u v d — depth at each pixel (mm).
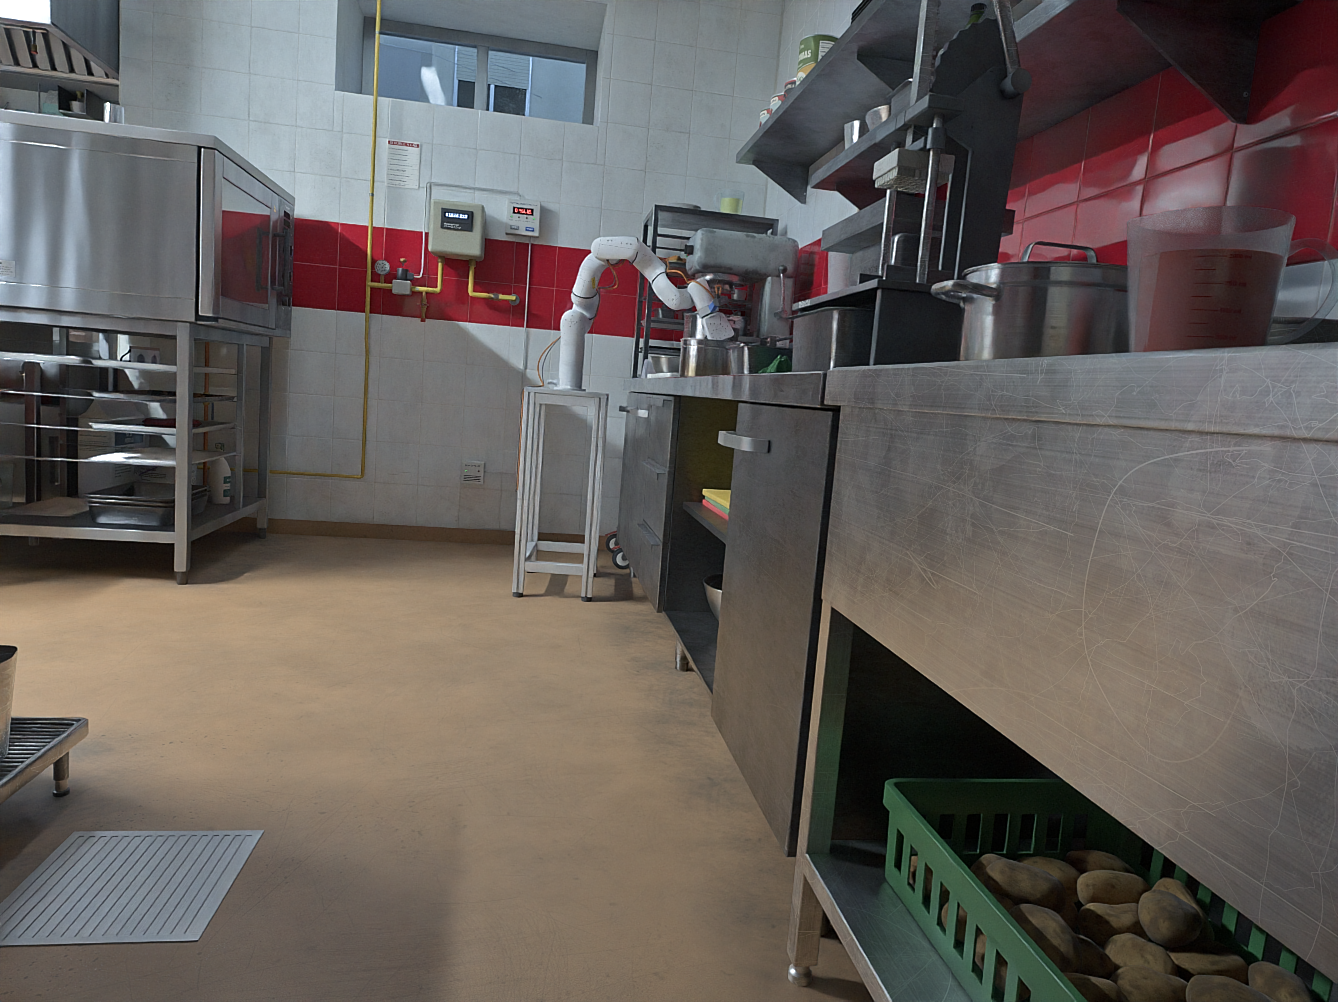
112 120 2839
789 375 1309
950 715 1262
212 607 2795
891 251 1669
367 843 1478
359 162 3927
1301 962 1021
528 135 4031
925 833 1002
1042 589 652
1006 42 1316
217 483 3637
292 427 4028
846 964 1260
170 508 3083
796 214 3727
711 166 4186
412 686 2235
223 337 3265
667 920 1330
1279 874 438
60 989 1086
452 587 3318
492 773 1779
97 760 1696
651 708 2217
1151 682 534
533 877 1417
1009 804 1157
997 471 724
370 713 2038
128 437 3633
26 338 3239
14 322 3051
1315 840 420
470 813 1608
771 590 1404
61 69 3877
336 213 3939
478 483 4160
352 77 4204
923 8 1349
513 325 4131
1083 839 1282
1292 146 1267
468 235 3883
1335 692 414
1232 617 477
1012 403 697
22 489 3543
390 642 2583
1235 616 475
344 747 1844
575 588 3466
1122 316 886
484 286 4086
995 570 718
